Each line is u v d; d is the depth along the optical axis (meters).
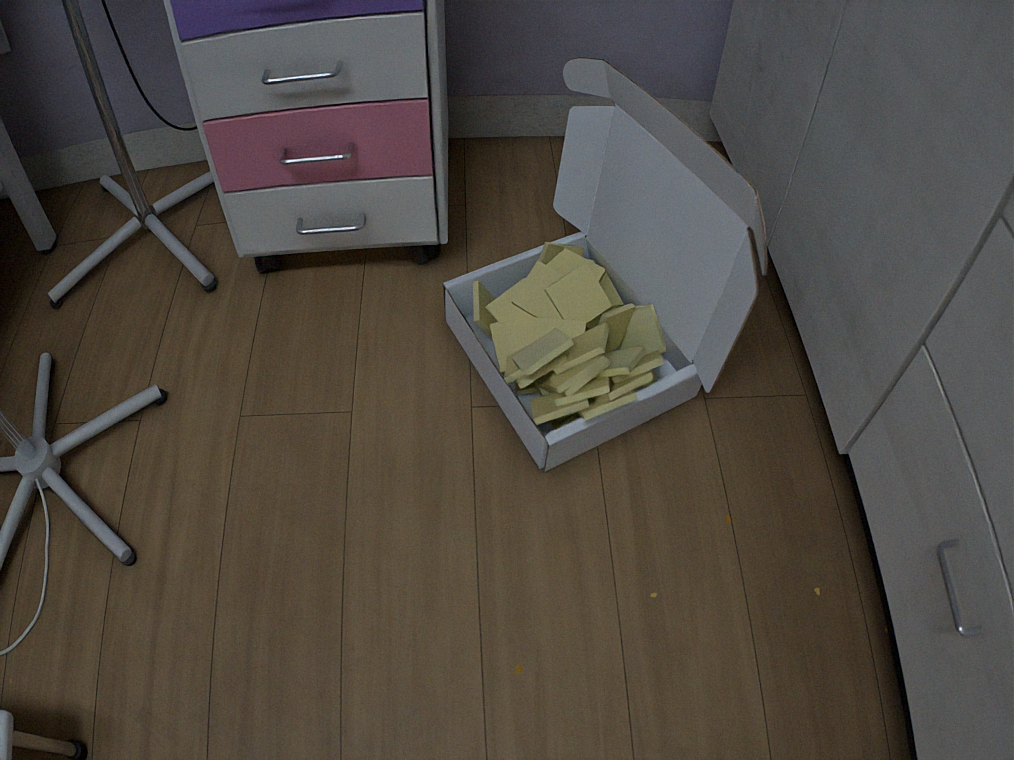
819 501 1.009
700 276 0.951
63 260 1.271
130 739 0.794
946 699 0.644
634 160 0.983
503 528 0.984
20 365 1.124
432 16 0.824
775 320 1.199
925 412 0.720
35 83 1.176
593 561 0.959
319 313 1.186
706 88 1.372
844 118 0.831
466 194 1.353
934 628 0.686
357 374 1.119
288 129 0.936
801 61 0.925
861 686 0.853
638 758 0.814
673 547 0.971
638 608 0.923
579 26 1.249
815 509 1.002
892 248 0.760
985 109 0.538
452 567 0.952
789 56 0.962
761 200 1.156
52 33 1.090
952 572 0.659
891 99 0.708
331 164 0.997
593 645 0.896
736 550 0.968
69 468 1.012
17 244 1.306
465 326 1.087
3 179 1.100
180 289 1.218
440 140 0.996
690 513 0.999
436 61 0.884
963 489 0.645
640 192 1.000
